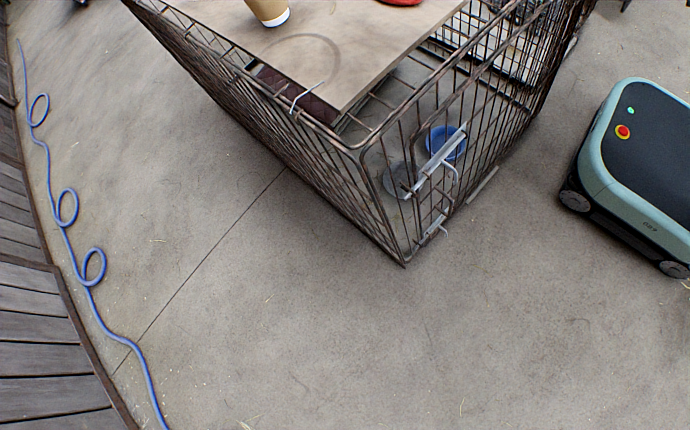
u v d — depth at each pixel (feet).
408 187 1.667
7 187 5.018
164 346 3.912
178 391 3.692
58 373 3.164
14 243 4.267
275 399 3.439
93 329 4.255
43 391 2.763
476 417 2.969
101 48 6.722
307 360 3.503
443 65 1.237
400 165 3.790
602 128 2.681
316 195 4.056
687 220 2.255
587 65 3.800
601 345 2.877
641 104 2.645
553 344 3.008
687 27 3.609
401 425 3.100
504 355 3.094
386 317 3.469
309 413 3.322
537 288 3.210
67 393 3.044
